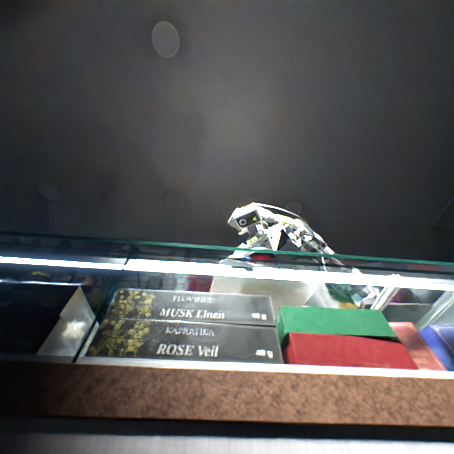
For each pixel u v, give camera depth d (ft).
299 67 5.356
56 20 4.864
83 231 8.286
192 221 8.018
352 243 8.630
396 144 6.422
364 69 5.379
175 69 5.379
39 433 0.700
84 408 0.747
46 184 7.147
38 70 5.391
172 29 4.940
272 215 2.505
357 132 6.229
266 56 5.232
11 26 4.922
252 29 4.951
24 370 0.820
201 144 6.422
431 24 4.902
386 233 8.340
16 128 6.168
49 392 0.774
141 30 4.961
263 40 5.062
